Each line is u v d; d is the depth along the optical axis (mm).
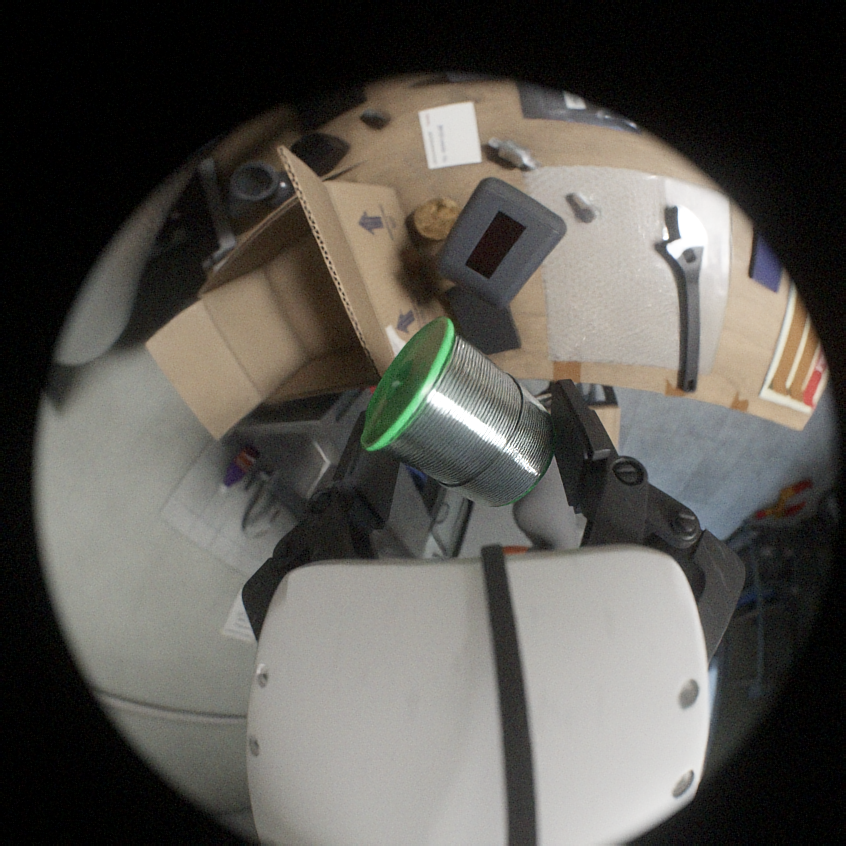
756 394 215
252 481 865
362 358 410
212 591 740
